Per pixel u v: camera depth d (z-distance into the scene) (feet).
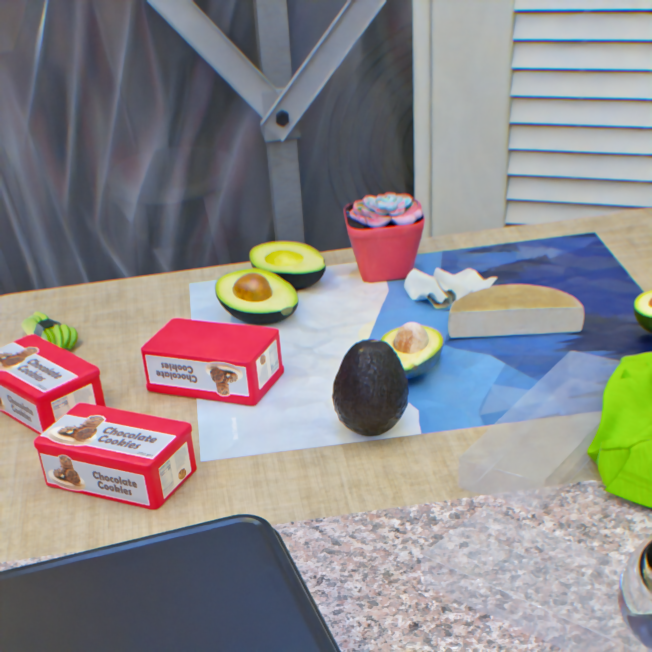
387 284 4.313
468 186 5.091
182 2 5.608
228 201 11.086
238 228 11.268
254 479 3.355
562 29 4.557
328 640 2.229
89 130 10.532
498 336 3.900
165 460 3.248
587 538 2.976
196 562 2.481
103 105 10.405
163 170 8.512
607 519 3.031
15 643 2.326
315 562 3.010
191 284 4.491
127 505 3.314
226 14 10.026
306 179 8.442
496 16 4.603
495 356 3.792
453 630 2.747
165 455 3.235
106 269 11.028
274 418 3.617
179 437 3.283
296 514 3.194
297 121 5.964
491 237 4.565
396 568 2.956
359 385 3.301
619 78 4.596
